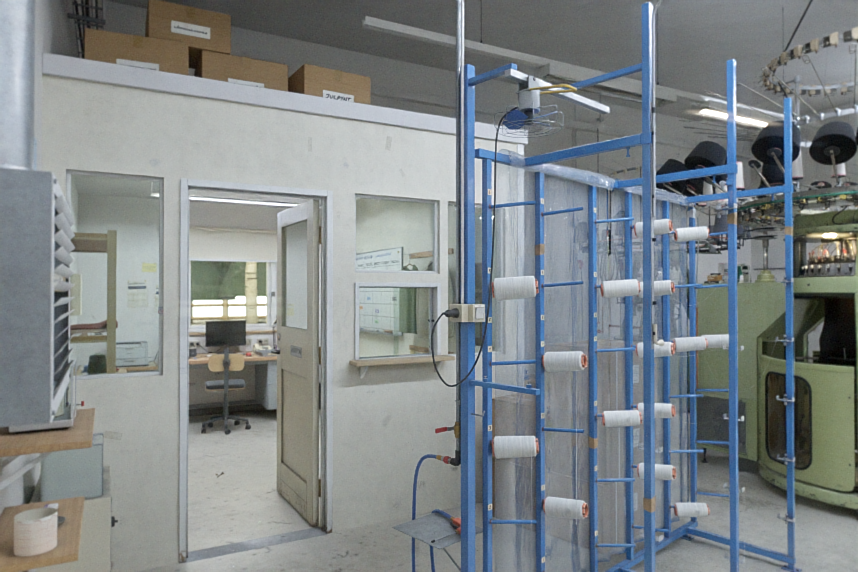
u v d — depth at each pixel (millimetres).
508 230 4227
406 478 3825
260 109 3409
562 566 3133
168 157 3176
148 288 6744
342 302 3632
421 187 3899
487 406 2322
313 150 3555
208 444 5657
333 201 3611
